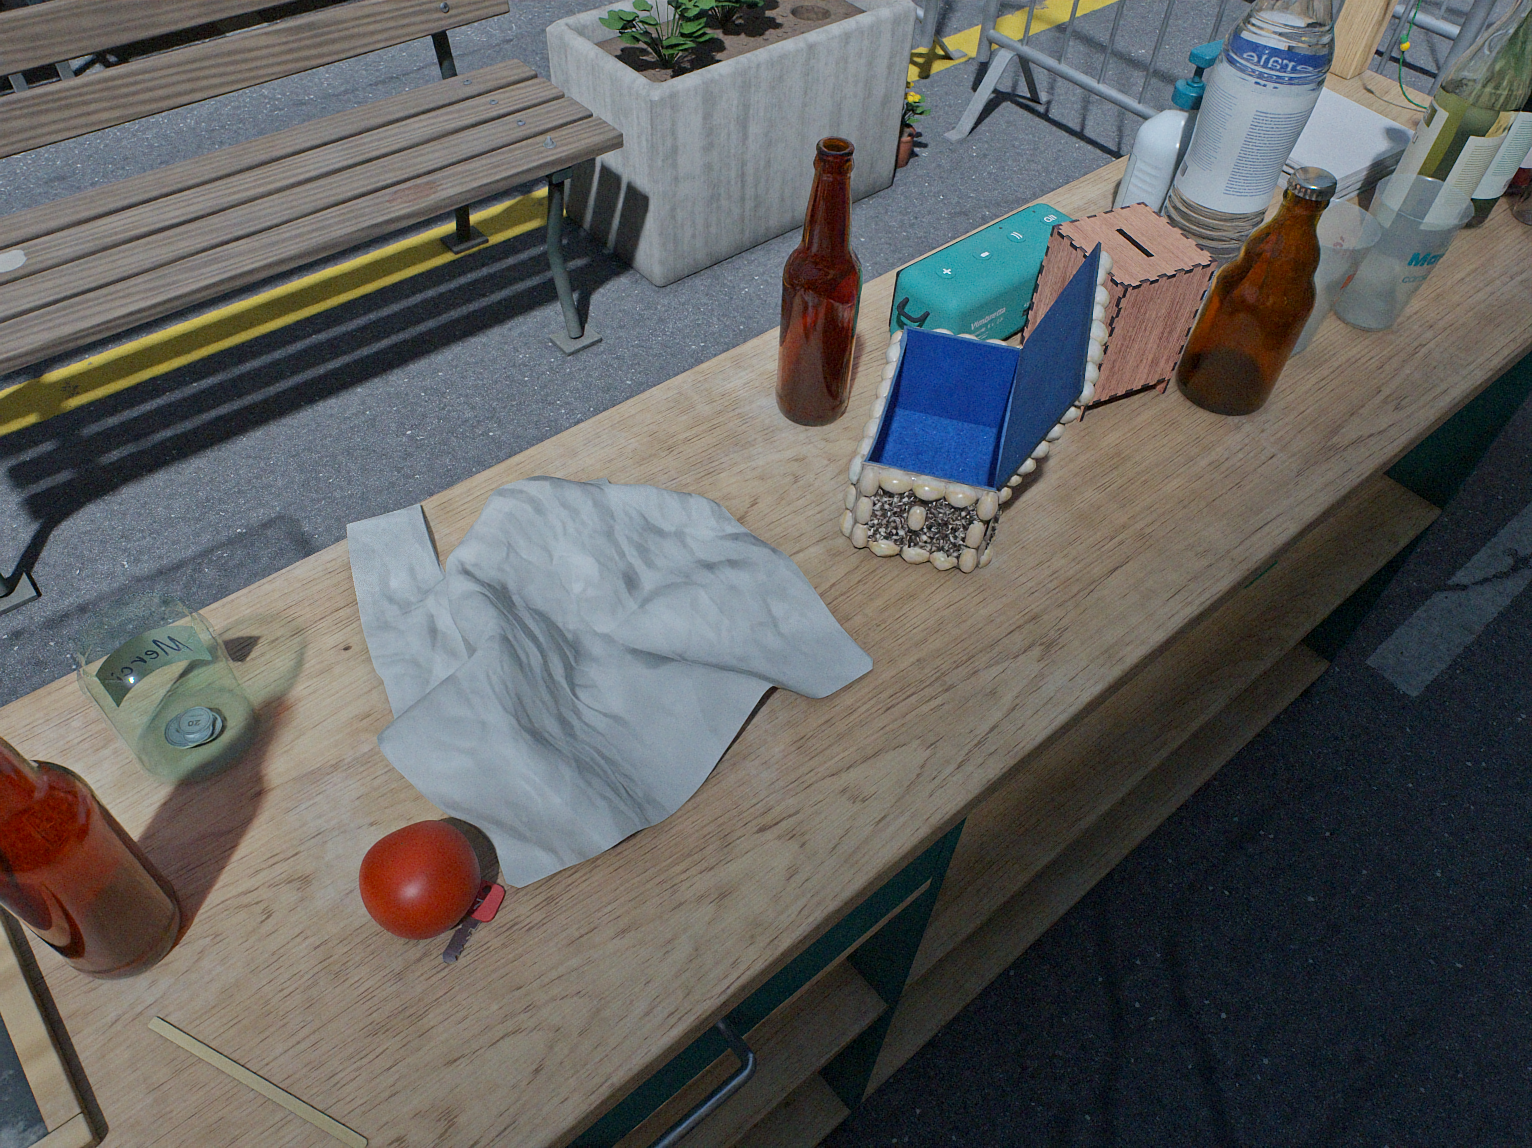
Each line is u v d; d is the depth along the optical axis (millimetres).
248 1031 594
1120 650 782
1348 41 1340
